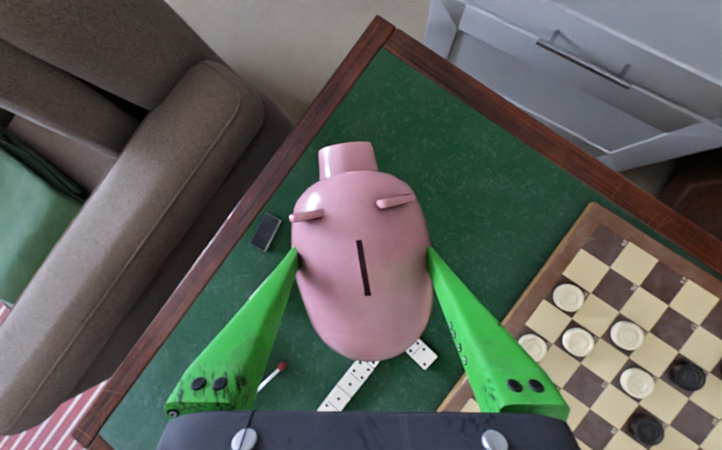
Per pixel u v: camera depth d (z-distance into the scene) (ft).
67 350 1.811
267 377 1.364
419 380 1.288
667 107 2.206
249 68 3.869
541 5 2.025
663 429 1.120
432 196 1.306
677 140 2.435
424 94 1.323
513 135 1.279
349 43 3.730
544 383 0.316
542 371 0.330
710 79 1.864
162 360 1.424
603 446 1.165
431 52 1.324
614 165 3.216
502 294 1.261
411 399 1.290
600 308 1.181
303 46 3.796
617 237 1.182
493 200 1.277
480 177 1.286
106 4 1.233
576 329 1.171
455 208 1.293
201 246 2.377
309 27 3.795
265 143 2.213
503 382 0.317
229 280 1.399
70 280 1.746
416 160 1.319
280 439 0.242
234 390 0.308
